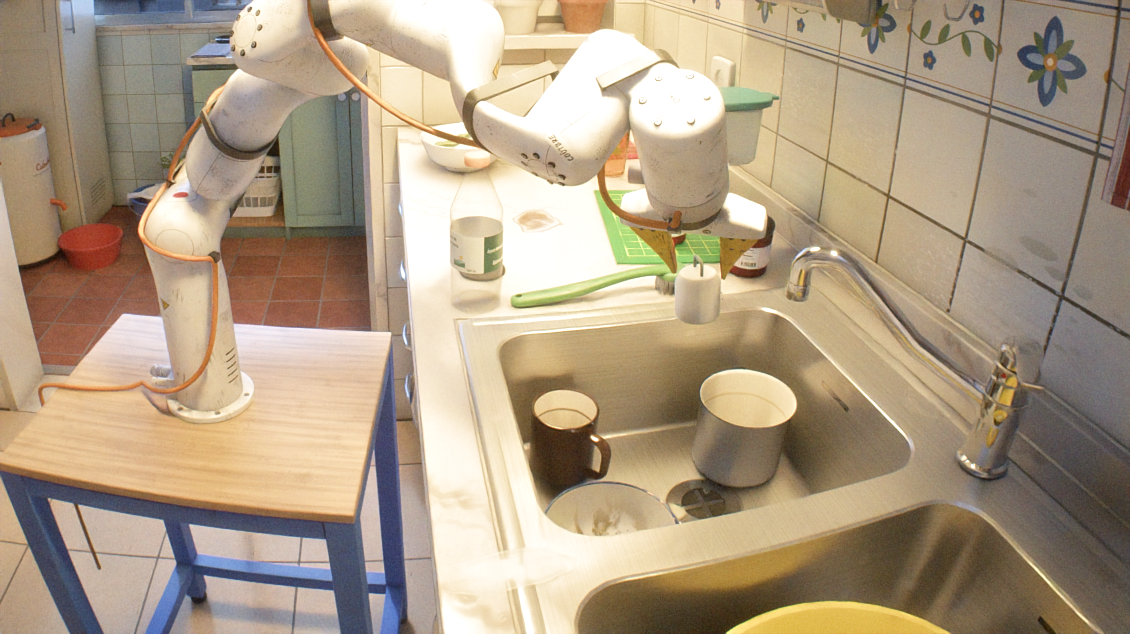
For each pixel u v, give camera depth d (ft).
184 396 2.842
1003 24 2.096
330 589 3.931
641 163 1.860
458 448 2.047
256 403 2.975
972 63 2.258
